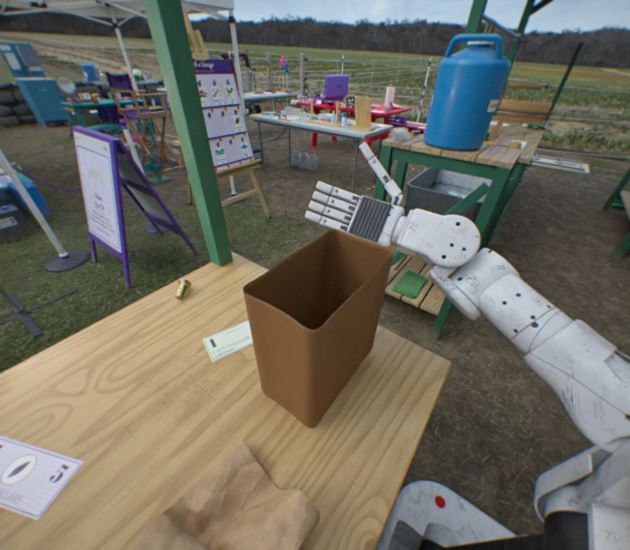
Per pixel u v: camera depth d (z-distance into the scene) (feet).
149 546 0.910
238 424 1.472
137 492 1.231
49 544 1.093
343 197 1.740
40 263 7.400
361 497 1.241
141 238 8.557
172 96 1.787
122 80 11.370
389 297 6.752
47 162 14.063
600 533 0.940
